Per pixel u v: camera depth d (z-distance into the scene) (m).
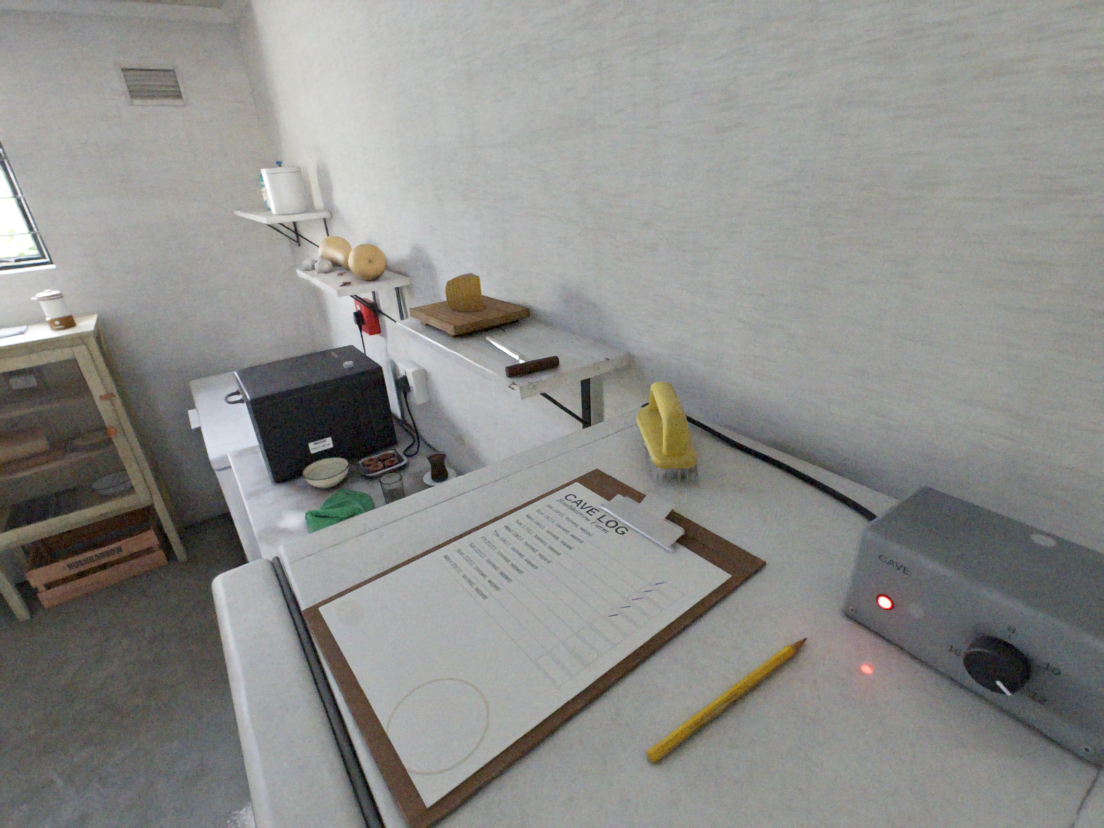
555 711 0.375
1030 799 0.312
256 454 1.950
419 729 0.368
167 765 1.862
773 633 0.428
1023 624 0.333
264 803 0.339
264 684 0.418
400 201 1.535
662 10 0.676
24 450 2.434
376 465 1.776
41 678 2.225
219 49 2.568
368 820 0.331
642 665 0.408
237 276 2.901
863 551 0.408
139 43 2.407
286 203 2.081
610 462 0.680
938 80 0.473
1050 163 0.430
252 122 2.728
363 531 0.580
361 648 0.433
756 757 0.342
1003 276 0.475
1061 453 0.477
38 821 1.721
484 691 0.391
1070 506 0.483
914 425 0.571
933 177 0.496
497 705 0.380
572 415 1.029
